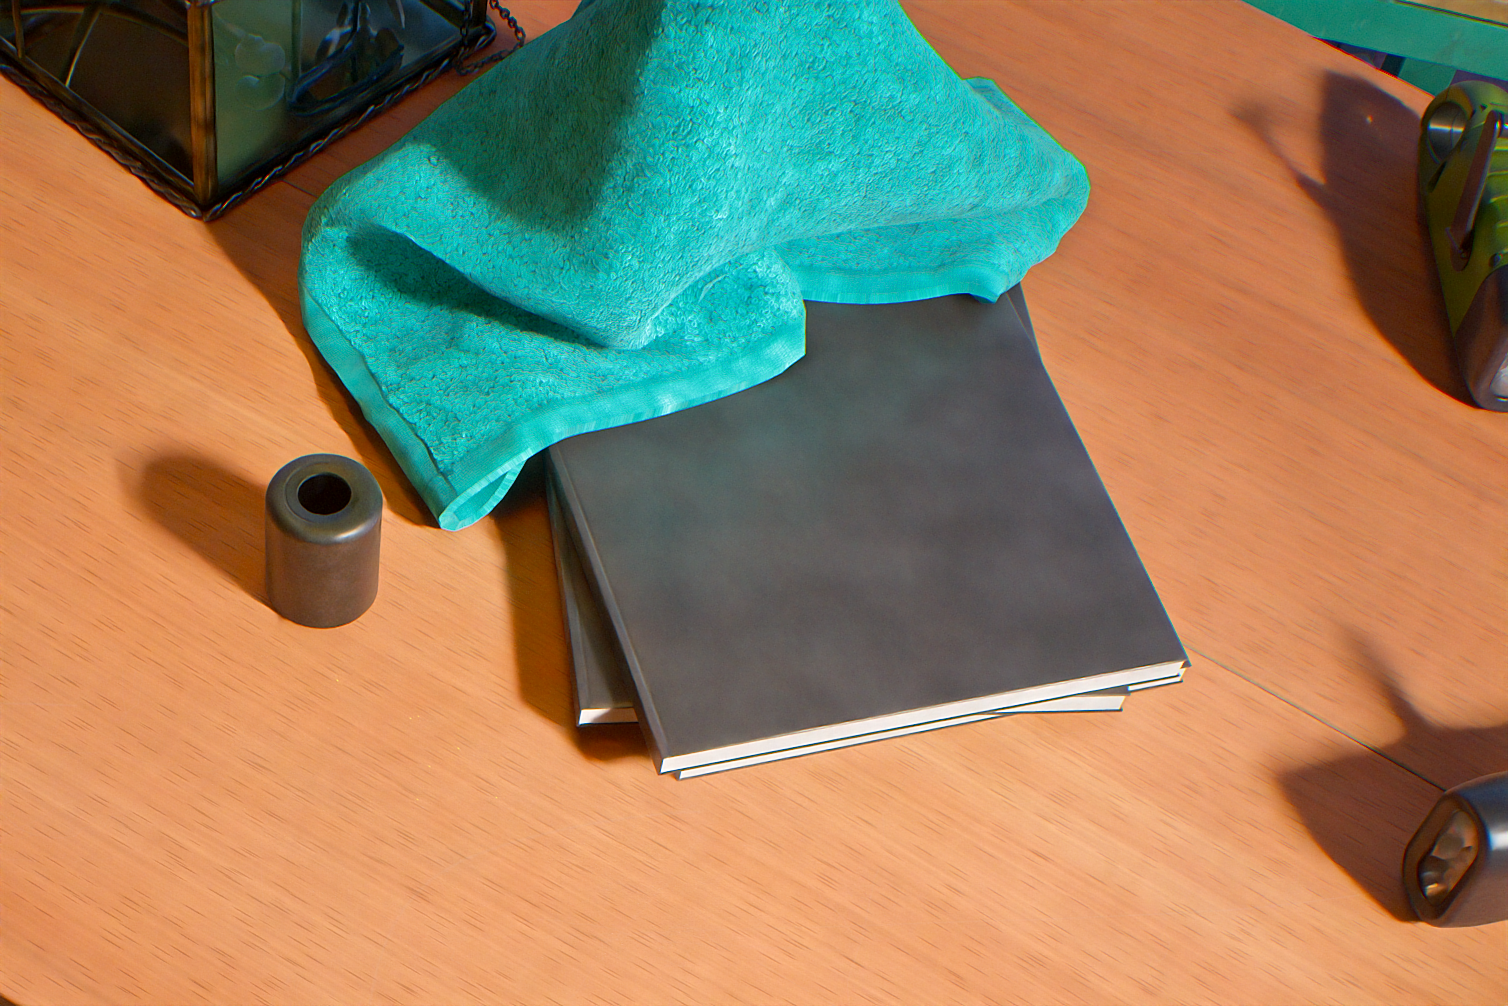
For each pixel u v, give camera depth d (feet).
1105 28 3.016
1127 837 2.461
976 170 2.499
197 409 2.674
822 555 2.496
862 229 2.558
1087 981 2.385
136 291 2.751
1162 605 2.595
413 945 2.381
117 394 2.682
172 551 2.586
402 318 2.671
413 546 2.597
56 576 2.568
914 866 2.438
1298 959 2.403
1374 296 2.820
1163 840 2.461
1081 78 2.969
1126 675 2.458
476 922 2.395
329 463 2.455
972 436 2.575
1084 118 2.936
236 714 2.495
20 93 2.895
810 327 2.637
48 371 2.694
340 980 2.362
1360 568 2.630
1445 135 2.886
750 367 2.585
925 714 2.431
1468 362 2.698
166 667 2.519
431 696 2.512
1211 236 2.852
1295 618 2.595
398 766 2.473
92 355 2.706
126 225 2.798
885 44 2.328
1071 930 2.410
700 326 2.605
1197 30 3.024
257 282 2.762
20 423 2.660
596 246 2.416
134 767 2.464
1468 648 2.586
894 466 2.552
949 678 2.432
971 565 2.497
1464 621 2.603
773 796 2.469
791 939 2.396
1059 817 2.469
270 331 2.729
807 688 2.420
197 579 2.570
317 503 2.491
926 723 2.443
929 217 2.557
